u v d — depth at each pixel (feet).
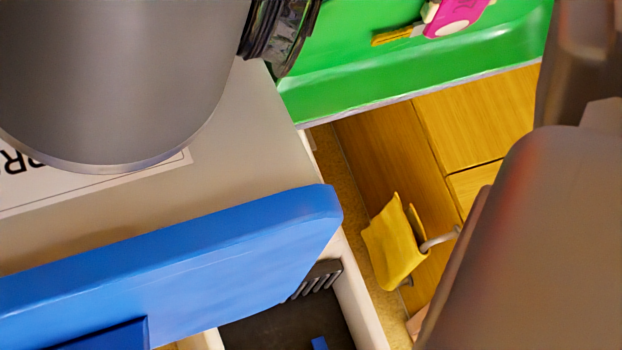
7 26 0.994
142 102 1.060
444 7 1.811
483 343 0.283
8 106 1.100
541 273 0.295
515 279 0.295
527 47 2.092
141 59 0.995
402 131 7.189
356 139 7.977
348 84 1.972
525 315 0.286
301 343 6.996
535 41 2.091
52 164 1.161
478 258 0.309
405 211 7.059
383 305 7.990
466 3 1.829
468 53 2.055
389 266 7.301
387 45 1.949
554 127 0.344
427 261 7.378
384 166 7.627
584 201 0.314
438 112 6.892
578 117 0.432
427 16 1.829
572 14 0.437
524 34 2.091
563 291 0.290
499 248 0.306
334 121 8.293
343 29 1.811
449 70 2.038
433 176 6.934
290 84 1.927
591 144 0.333
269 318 7.010
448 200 6.825
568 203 0.314
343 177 8.278
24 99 1.072
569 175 0.323
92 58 0.987
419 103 6.887
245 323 6.968
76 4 0.927
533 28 2.087
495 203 0.326
